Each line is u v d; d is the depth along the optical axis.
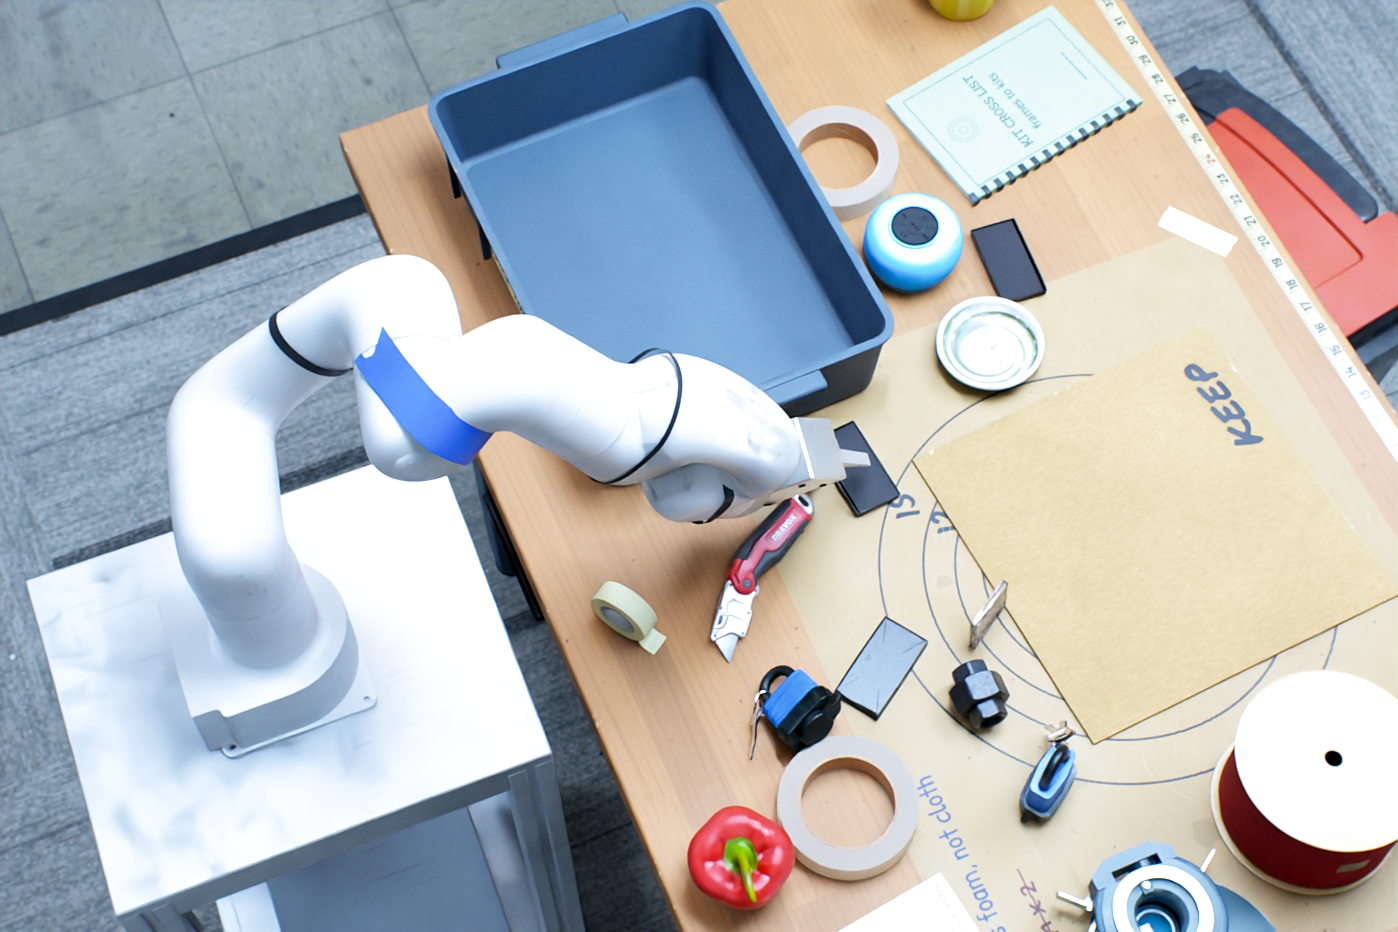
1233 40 3.300
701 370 1.631
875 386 2.046
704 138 2.173
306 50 3.317
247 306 3.112
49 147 3.240
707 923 1.816
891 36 2.232
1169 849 1.795
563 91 2.144
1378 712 1.780
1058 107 2.178
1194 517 1.975
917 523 1.981
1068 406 2.029
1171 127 2.175
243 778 1.876
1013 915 1.816
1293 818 1.740
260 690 1.831
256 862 1.843
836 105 2.194
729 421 1.637
